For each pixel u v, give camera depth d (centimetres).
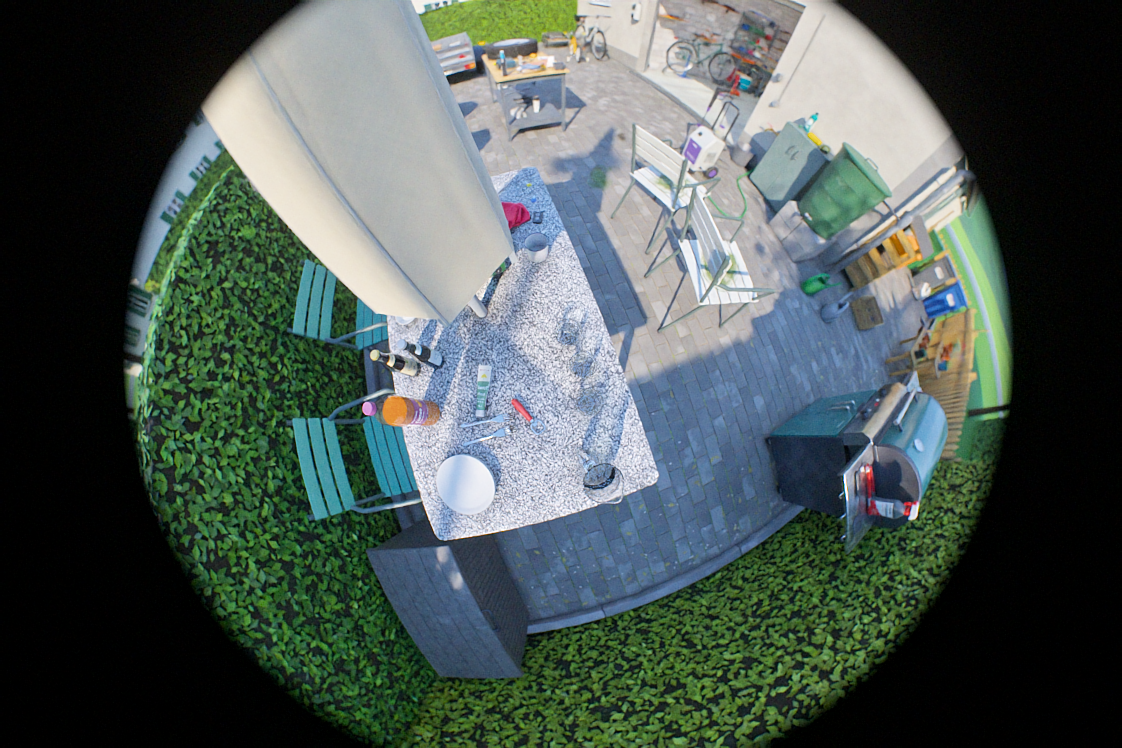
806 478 105.9
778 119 152.6
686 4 154.5
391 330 86.3
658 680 53.7
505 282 91.2
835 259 176.1
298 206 17.4
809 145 121.9
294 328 76.6
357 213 20.8
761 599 78.2
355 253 26.6
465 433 77.9
